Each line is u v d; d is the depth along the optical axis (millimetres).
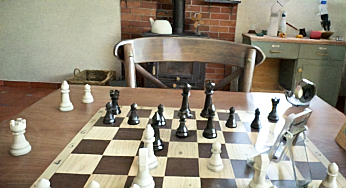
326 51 2654
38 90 3005
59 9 2890
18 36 2935
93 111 637
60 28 2935
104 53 3016
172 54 1003
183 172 418
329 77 2711
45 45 2970
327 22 2733
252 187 373
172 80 2517
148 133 412
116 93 616
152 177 402
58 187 365
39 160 425
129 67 895
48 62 3014
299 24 3031
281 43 2617
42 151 451
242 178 413
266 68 3102
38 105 651
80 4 2887
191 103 731
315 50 2647
